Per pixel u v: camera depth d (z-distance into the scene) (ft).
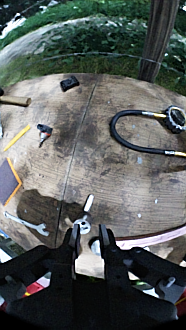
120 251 0.186
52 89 0.903
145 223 0.616
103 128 0.769
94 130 0.772
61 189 0.714
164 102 0.772
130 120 0.763
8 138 0.851
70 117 0.811
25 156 0.789
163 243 0.555
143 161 0.701
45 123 0.826
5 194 0.701
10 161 0.790
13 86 1.044
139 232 0.606
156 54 0.685
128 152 0.721
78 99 0.840
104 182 0.699
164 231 0.569
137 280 2.142
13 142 0.818
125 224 0.631
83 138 0.768
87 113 0.804
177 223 0.578
